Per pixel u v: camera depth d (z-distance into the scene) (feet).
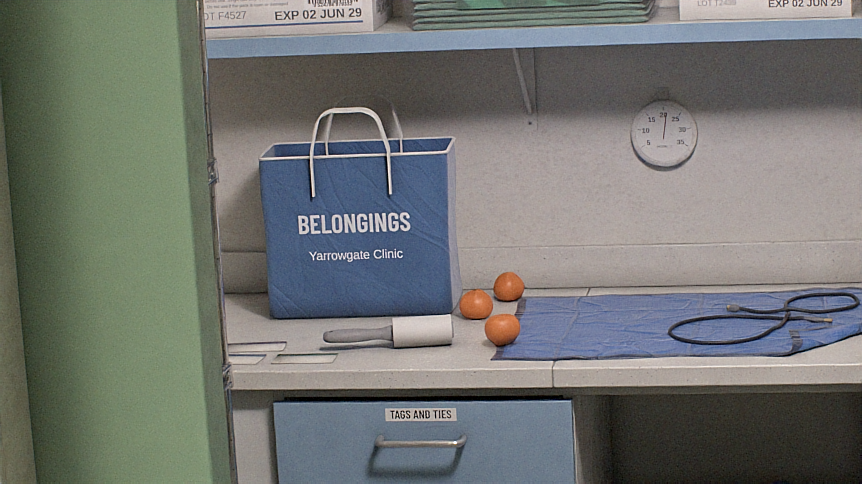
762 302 14.006
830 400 14.577
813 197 14.399
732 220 14.509
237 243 15.058
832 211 14.397
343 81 14.736
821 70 14.239
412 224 14.027
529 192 14.683
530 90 14.525
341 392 13.097
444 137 14.476
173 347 4.453
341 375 12.973
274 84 14.812
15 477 4.415
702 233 14.556
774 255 14.443
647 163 14.526
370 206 14.037
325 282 14.156
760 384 12.602
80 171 4.415
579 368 12.748
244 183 14.972
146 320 4.452
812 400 14.596
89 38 4.361
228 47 13.786
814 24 13.207
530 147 14.626
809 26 13.214
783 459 14.700
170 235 4.410
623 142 14.525
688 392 12.775
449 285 14.100
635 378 12.706
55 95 4.393
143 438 4.500
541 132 14.596
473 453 12.976
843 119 14.275
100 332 4.472
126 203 4.412
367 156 13.976
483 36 13.528
